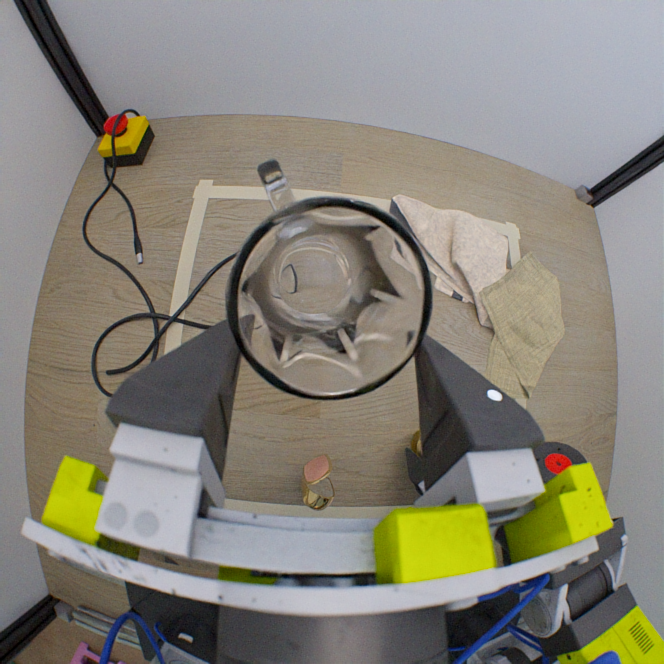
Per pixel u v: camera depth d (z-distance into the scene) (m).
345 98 0.407
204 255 0.395
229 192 0.414
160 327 0.372
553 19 0.190
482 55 0.286
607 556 0.134
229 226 0.406
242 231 0.407
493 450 0.075
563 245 0.479
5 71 0.142
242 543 0.057
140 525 0.051
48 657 0.641
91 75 0.285
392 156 0.458
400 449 0.385
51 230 0.357
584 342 0.451
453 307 0.425
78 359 0.348
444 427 0.090
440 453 0.088
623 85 0.233
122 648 0.822
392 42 0.294
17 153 0.233
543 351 0.418
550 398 0.424
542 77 0.288
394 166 0.454
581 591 0.132
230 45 0.298
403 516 0.055
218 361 0.086
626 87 0.233
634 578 0.268
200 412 0.067
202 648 0.224
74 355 0.348
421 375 0.113
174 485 0.060
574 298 0.462
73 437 0.328
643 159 0.338
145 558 0.313
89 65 0.265
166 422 0.063
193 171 0.413
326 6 0.244
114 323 0.358
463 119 0.417
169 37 0.263
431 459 0.093
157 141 0.416
